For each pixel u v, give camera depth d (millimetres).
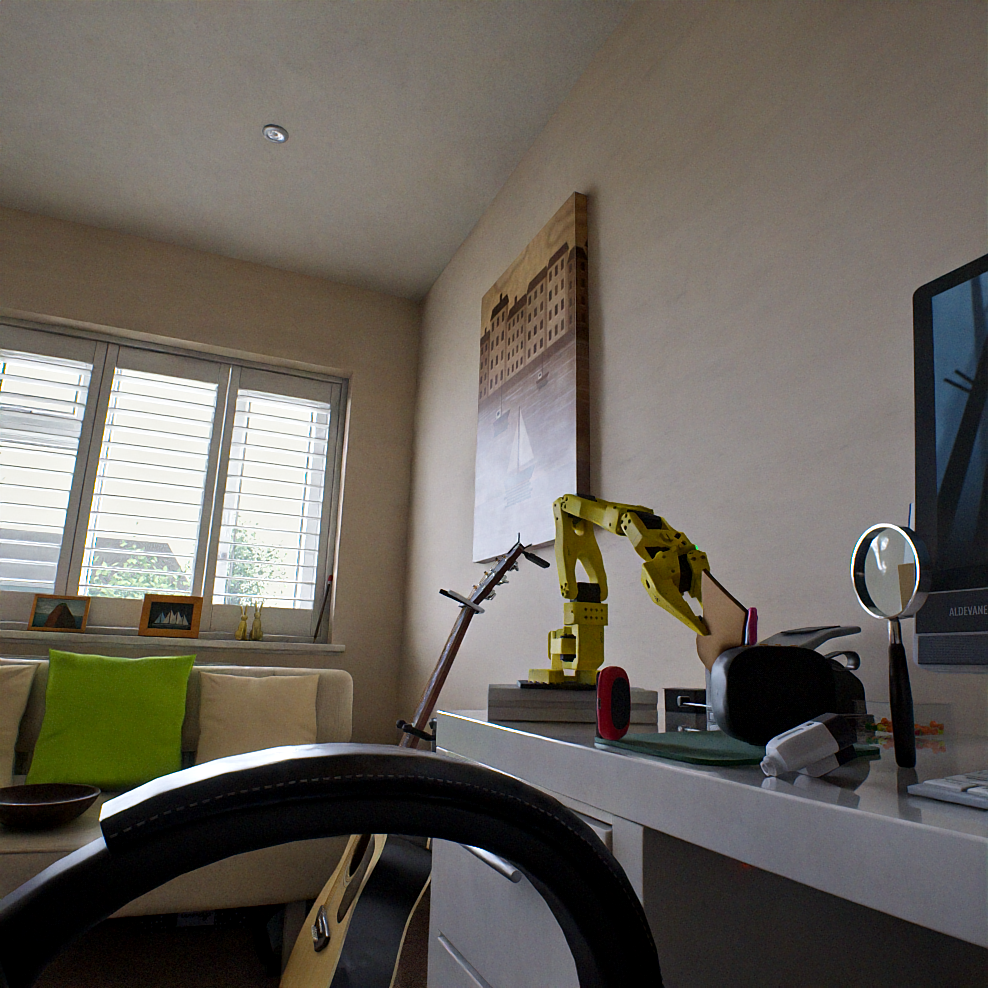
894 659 527
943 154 888
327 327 3058
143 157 2320
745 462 1174
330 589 2914
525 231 2197
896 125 961
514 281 2125
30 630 2352
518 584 1934
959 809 361
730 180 1293
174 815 320
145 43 1859
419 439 3020
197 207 2594
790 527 1065
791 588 1049
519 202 2275
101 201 2558
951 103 883
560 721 856
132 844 316
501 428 2081
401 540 3004
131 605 2593
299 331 2999
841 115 1057
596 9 1741
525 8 1745
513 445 1984
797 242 1118
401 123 2158
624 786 554
